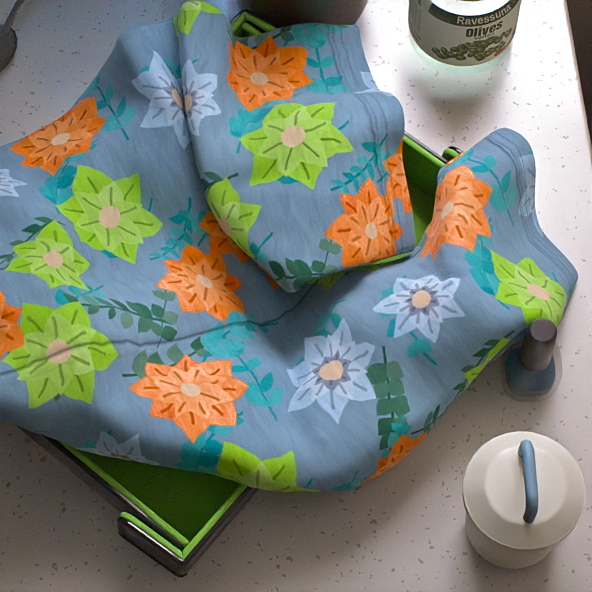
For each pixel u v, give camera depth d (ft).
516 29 3.268
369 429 2.767
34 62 3.257
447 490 2.918
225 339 2.881
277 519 2.903
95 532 2.900
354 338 2.825
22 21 3.293
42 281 2.761
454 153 2.988
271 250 2.834
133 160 2.990
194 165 2.967
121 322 2.784
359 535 2.890
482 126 3.188
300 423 2.777
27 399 2.683
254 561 2.876
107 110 3.066
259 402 2.787
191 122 2.920
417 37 3.180
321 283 2.955
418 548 2.880
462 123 3.191
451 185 2.922
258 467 2.722
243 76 3.048
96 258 2.901
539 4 3.288
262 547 2.885
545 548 2.668
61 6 3.305
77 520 2.908
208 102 2.927
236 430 2.737
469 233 2.862
